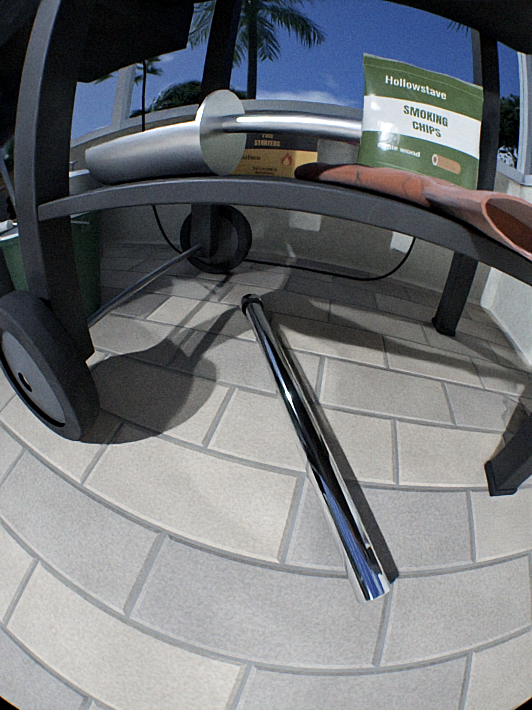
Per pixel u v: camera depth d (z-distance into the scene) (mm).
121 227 848
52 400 201
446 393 360
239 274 648
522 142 370
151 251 787
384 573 147
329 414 322
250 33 3549
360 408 332
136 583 141
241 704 58
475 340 508
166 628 112
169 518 201
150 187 128
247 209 740
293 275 669
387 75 221
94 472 222
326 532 202
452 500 217
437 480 241
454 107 208
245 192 122
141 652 86
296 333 458
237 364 384
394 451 278
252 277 638
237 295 555
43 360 160
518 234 98
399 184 132
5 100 244
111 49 196
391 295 639
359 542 169
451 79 182
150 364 367
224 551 183
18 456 204
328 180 181
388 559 174
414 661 77
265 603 144
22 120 94
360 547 165
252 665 93
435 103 217
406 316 554
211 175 172
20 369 185
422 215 106
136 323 448
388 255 716
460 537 177
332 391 354
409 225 111
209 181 121
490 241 100
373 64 218
